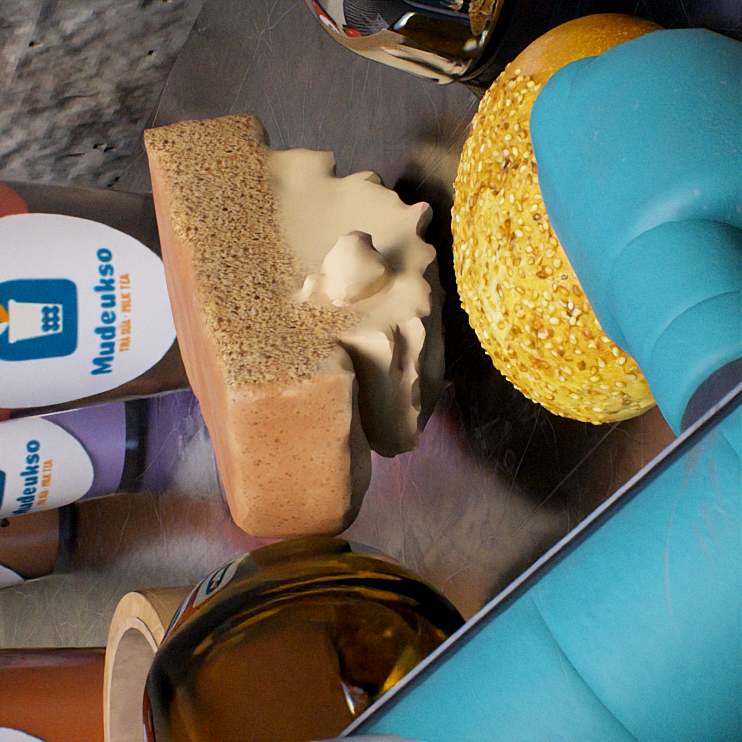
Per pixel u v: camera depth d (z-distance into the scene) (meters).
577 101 0.181
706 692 0.104
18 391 0.651
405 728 0.110
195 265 0.501
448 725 0.108
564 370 0.387
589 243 0.176
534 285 0.383
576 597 0.107
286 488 0.475
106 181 0.832
